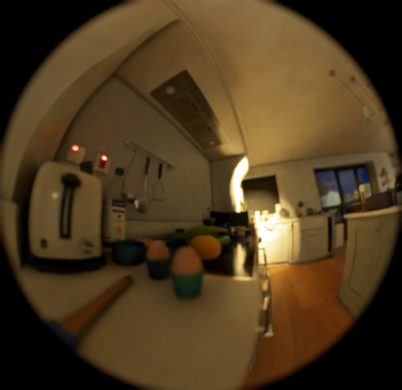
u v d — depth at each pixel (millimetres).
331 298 329
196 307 95
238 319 68
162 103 775
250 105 1171
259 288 119
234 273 194
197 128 1111
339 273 573
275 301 768
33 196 54
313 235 1425
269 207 2650
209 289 136
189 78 575
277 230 1827
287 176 2423
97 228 164
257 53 492
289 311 525
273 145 1955
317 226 1402
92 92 303
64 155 265
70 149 285
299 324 304
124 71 416
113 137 500
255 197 2881
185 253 134
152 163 768
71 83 77
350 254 355
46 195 76
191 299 112
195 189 1284
